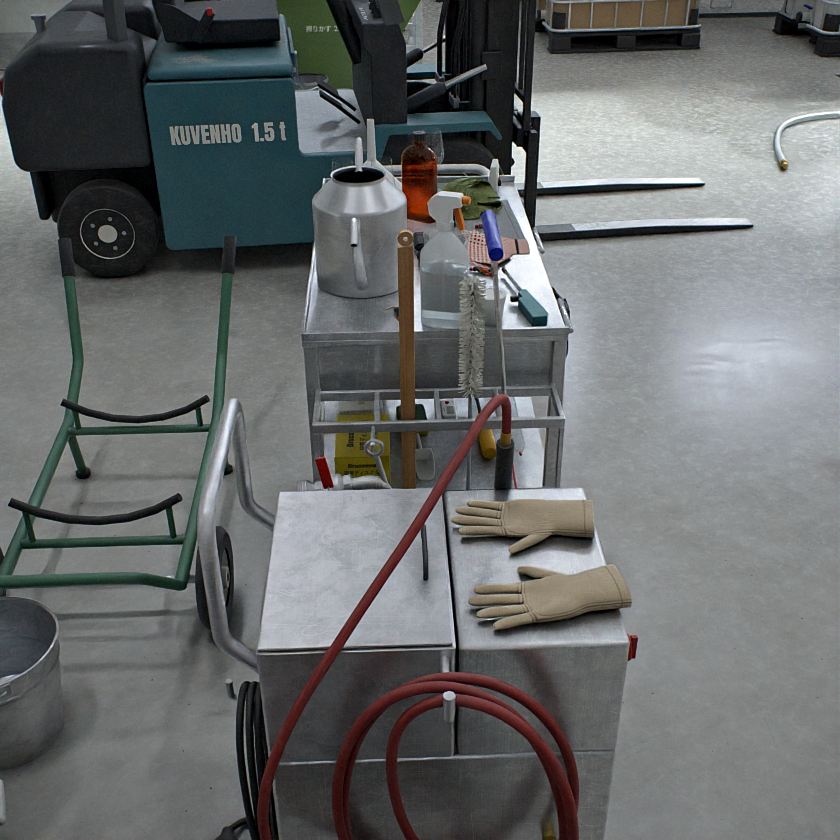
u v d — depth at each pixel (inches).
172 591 105.61
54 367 147.20
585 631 58.37
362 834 65.39
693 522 114.99
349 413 93.01
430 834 65.64
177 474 123.80
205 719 90.98
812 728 89.73
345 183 80.58
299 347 152.08
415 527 58.54
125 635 100.14
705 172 220.44
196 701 92.79
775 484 121.20
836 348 150.58
